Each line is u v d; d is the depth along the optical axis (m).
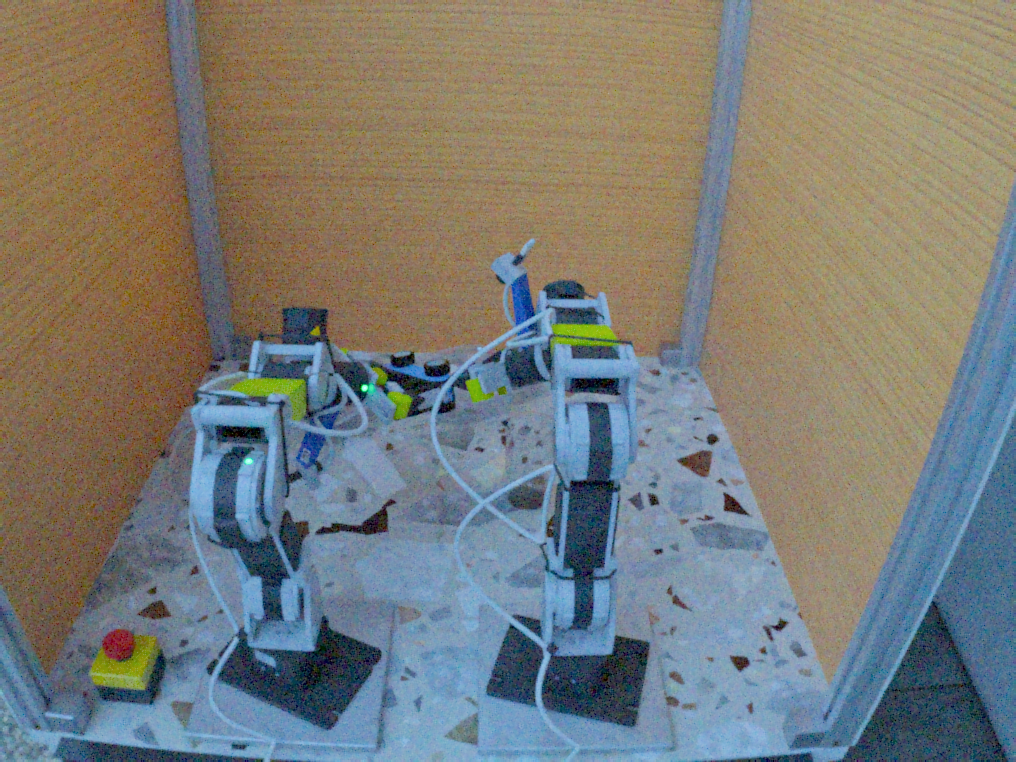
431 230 1.489
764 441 1.215
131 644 0.865
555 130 1.392
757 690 0.930
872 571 0.841
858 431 0.893
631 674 0.928
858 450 0.892
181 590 1.047
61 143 0.931
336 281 1.541
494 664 0.938
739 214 1.345
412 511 1.211
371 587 1.072
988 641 1.690
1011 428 1.678
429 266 1.528
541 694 0.901
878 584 0.751
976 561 1.787
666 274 1.541
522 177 1.438
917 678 1.762
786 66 1.102
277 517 0.719
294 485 1.021
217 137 1.385
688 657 0.978
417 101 1.362
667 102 1.365
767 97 1.189
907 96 0.761
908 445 0.775
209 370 1.548
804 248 1.061
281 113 1.367
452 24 1.293
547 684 0.906
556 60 1.327
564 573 0.856
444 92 1.354
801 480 1.062
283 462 0.739
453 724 0.888
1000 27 0.585
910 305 0.775
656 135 1.397
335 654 0.942
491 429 1.403
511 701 0.902
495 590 1.075
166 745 0.836
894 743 1.606
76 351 1.004
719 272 1.467
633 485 1.278
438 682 0.940
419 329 1.599
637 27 1.296
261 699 0.884
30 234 0.873
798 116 1.067
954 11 0.655
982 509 1.781
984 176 0.633
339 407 0.972
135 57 1.130
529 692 0.904
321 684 0.902
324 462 1.308
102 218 1.065
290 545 0.797
